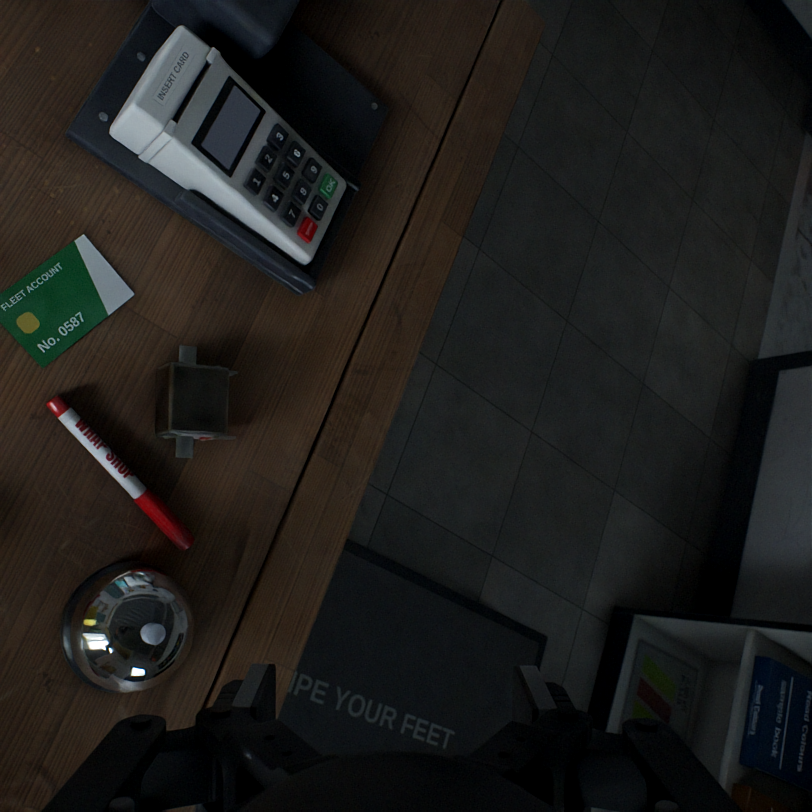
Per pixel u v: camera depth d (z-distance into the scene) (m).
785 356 2.643
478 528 1.988
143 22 0.641
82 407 0.592
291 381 0.691
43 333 0.581
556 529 2.136
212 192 0.632
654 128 2.574
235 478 0.652
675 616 2.069
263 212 0.643
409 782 0.125
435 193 0.804
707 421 2.559
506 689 1.974
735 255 2.751
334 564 0.694
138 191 0.633
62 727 0.560
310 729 1.672
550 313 2.215
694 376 2.547
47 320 0.584
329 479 0.701
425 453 1.923
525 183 2.216
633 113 2.521
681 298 2.554
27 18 0.600
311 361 0.704
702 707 2.263
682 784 0.179
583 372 2.262
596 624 2.181
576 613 2.143
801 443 2.452
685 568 2.417
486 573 1.987
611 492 2.272
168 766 0.204
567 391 2.218
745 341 2.727
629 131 2.500
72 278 0.597
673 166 2.608
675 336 2.515
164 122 0.585
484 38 0.869
